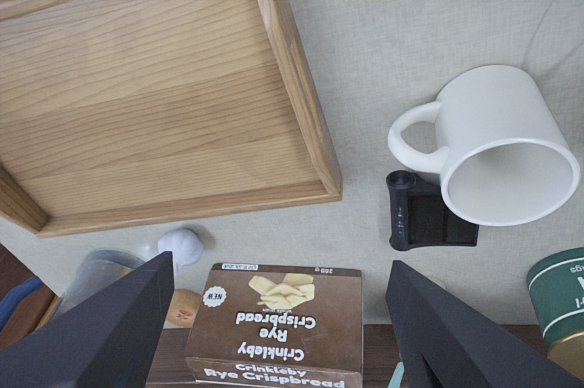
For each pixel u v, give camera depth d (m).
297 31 0.349
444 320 0.074
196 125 0.420
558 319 0.446
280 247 0.544
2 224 0.588
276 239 0.534
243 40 0.356
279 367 0.480
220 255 0.572
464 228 0.440
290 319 0.510
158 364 0.680
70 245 0.601
